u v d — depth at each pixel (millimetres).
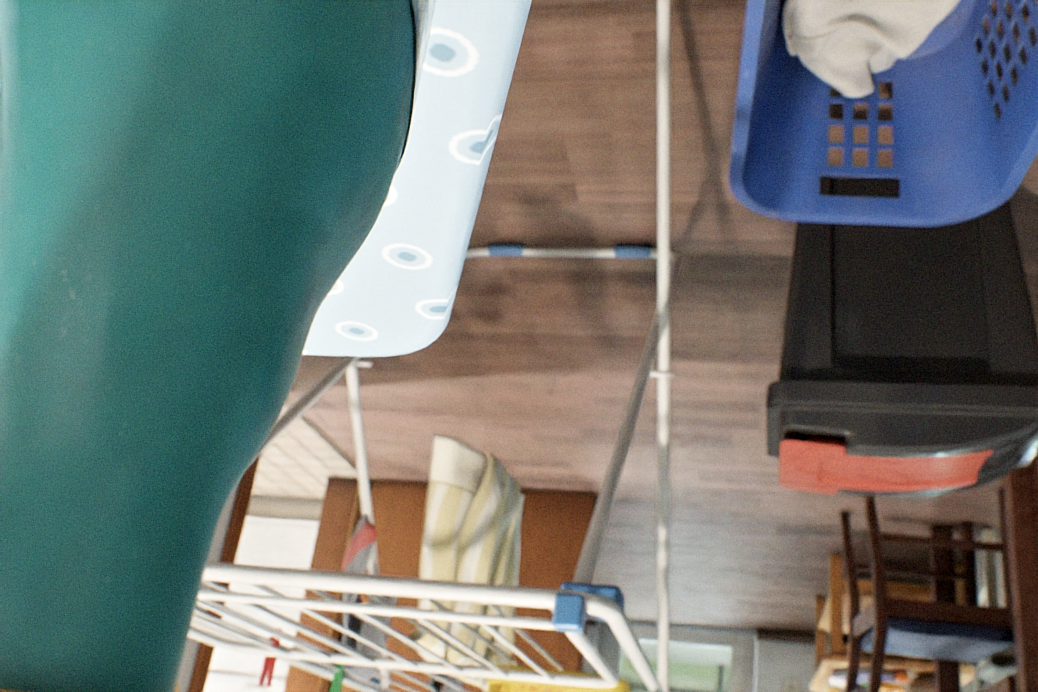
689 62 1521
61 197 107
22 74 109
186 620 114
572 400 2825
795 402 1534
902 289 1617
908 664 3754
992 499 3186
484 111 272
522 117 1688
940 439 1487
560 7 1447
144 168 107
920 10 1299
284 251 118
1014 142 1258
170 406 111
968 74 1381
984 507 3266
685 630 5773
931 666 3738
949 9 1273
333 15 115
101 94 106
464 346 2571
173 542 111
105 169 107
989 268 1588
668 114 1352
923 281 1617
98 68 106
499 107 277
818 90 1460
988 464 1585
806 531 3753
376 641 1424
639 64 1538
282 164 115
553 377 2689
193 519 114
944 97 1413
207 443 115
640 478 3399
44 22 107
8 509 105
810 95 1458
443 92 264
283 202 116
